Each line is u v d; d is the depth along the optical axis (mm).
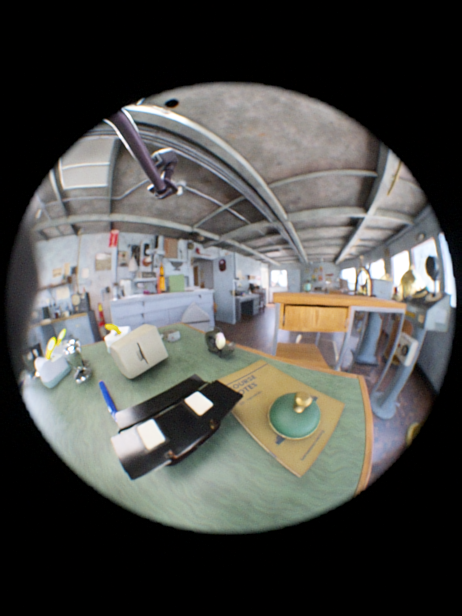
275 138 269
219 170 661
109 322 1542
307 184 747
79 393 72
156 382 180
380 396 320
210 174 773
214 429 102
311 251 3313
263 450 70
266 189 913
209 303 2142
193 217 1670
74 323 785
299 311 554
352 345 1423
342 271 3756
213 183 925
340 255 2818
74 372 108
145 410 73
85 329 939
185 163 562
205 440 85
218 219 1827
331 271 4228
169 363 249
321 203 1000
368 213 586
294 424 79
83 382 100
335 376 158
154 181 125
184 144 305
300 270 5289
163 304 1501
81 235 811
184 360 267
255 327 2941
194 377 133
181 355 289
